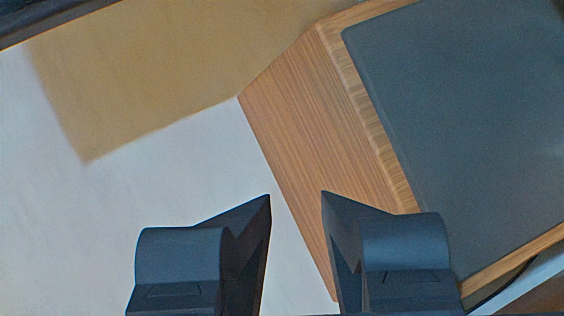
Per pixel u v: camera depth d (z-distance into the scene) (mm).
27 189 601
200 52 652
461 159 386
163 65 641
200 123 649
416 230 164
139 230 628
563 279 688
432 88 378
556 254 752
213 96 653
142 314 154
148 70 637
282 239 665
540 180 404
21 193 599
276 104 456
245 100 500
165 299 157
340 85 371
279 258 663
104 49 626
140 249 164
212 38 656
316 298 672
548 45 403
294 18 681
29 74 605
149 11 640
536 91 401
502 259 403
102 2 403
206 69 653
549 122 405
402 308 151
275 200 665
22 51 604
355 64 367
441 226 164
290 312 664
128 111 630
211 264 163
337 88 375
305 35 376
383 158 377
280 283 663
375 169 383
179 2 648
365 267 163
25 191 601
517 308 671
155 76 639
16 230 597
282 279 663
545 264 747
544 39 402
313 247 524
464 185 387
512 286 733
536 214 403
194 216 643
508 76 394
